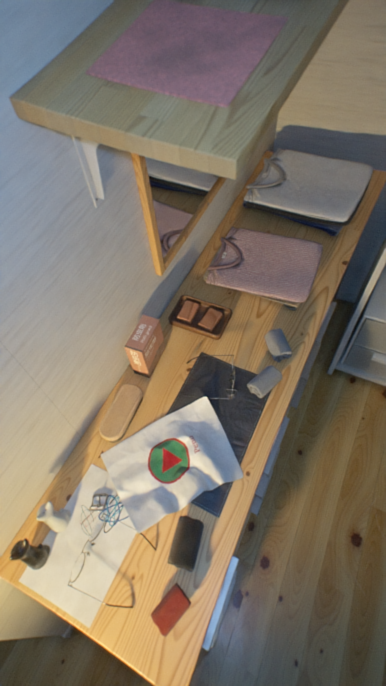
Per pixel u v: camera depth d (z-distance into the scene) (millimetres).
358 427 1870
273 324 1226
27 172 637
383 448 1811
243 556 1627
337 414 1901
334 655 1477
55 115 559
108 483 1009
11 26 558
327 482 1749
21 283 697
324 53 1459
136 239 983
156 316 1249
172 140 510
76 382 961
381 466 1773
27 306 727
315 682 1448
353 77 1472
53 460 997
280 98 549
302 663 1470
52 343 827
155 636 854
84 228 795
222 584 892
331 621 1519
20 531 972
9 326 706
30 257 695
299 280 1251
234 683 1456
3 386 747
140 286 1084
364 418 1885
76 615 881
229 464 1005
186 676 823
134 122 534
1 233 629
